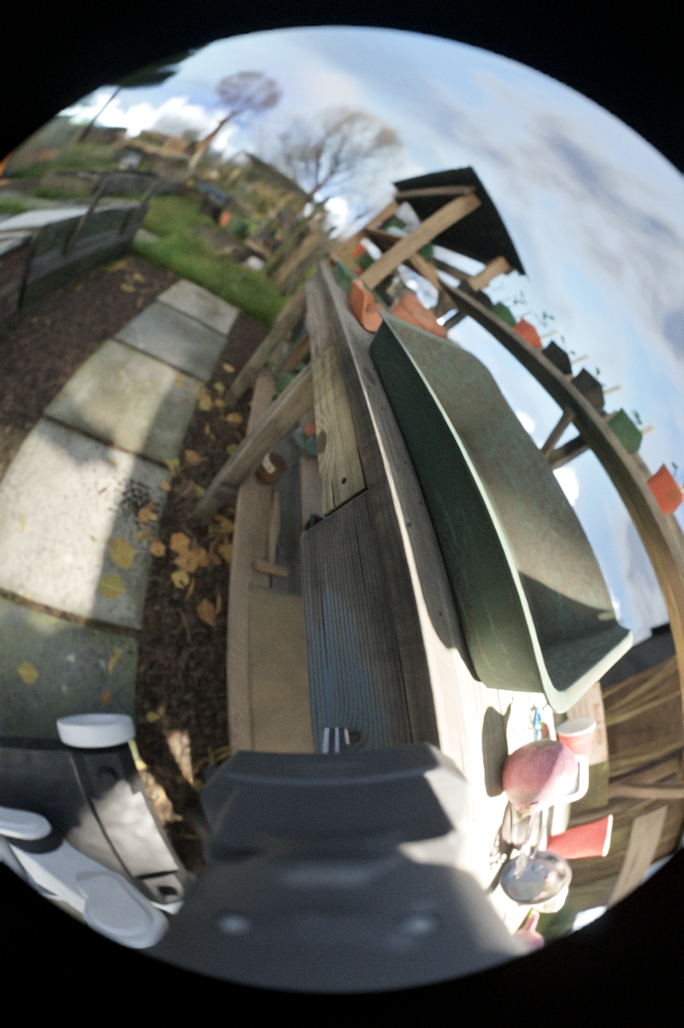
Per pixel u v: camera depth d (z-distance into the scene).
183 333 1.380
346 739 0.139
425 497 0.288
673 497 0.299
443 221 0.789
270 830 0.053
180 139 4.575
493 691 0.215
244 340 1.815
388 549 0.229
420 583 0.206
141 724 0.535
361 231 1.529
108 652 0.575
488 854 0.098
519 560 0.510
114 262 1.150
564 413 0.532
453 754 0.138
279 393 1.265
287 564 0.857
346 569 0.281
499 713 0.205
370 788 0.077
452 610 0.224
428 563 0.230
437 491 0.266
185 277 1.654
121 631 0.634
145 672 0.625
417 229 0.839
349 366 0.378
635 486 0.358
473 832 0.107
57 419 0.697
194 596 0.854
